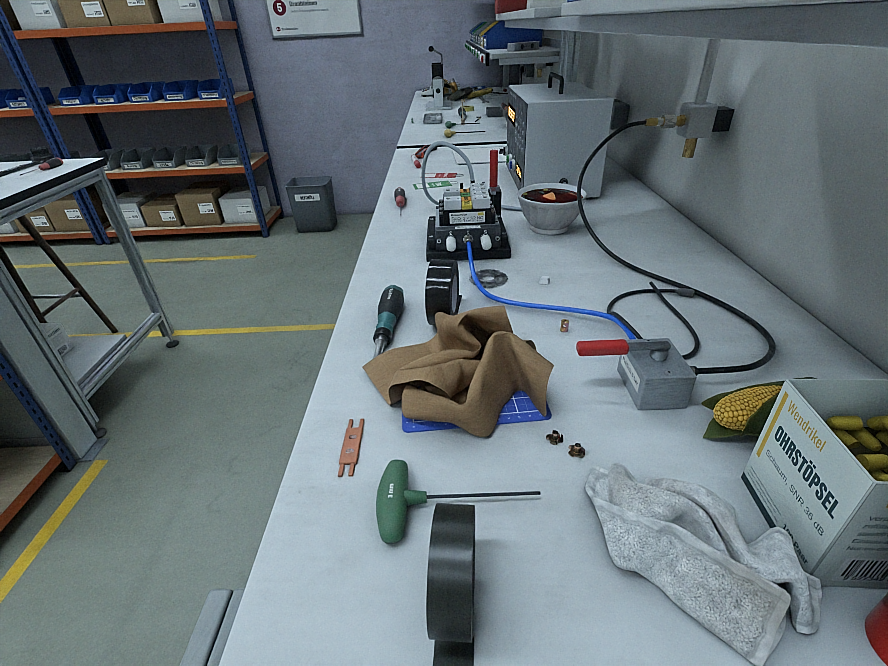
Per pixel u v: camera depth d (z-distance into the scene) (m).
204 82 3.132
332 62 3.299
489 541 0.430
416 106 2.735
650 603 0.379
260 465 1.674
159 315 2.225
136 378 2.133
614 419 0.553
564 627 0.367
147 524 1.490
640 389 0.551
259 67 3.310
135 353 2.303
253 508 1.524
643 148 1.316
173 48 3.242
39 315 2.055
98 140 3.552
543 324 0.731
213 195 3.412
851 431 0.420
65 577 1.354
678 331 0.699
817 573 0.374
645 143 1.302
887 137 0.591
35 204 1.579
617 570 0.402
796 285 0.757
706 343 0.671
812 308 0.725
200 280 2.959
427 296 0.677
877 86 0.602
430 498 0.459
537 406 0.558
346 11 3.126
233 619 0.406
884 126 0.595
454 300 0.749
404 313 0.776
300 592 0.398
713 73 0.963
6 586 1.339
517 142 1.256
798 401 0.390
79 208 3.427
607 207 1.163
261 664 0.354
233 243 3.458
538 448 0.520
